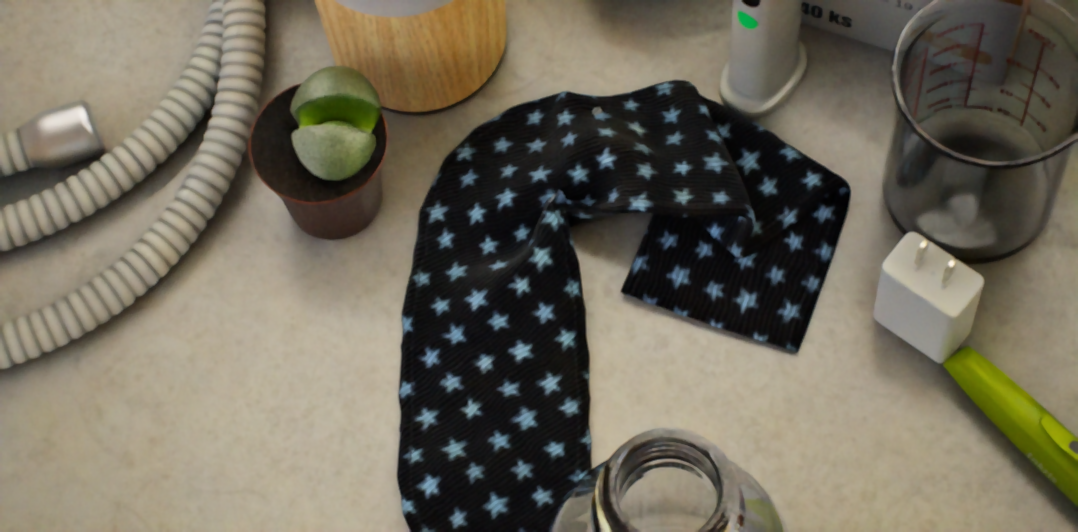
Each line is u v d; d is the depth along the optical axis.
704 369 0.960
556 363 0.959
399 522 0.939
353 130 0.935
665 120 0.992
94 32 1.039
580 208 0.969
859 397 0.951
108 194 0.992
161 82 1.027
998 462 0.937
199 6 1.042
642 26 1.026
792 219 0.977
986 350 0.957
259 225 0.996
